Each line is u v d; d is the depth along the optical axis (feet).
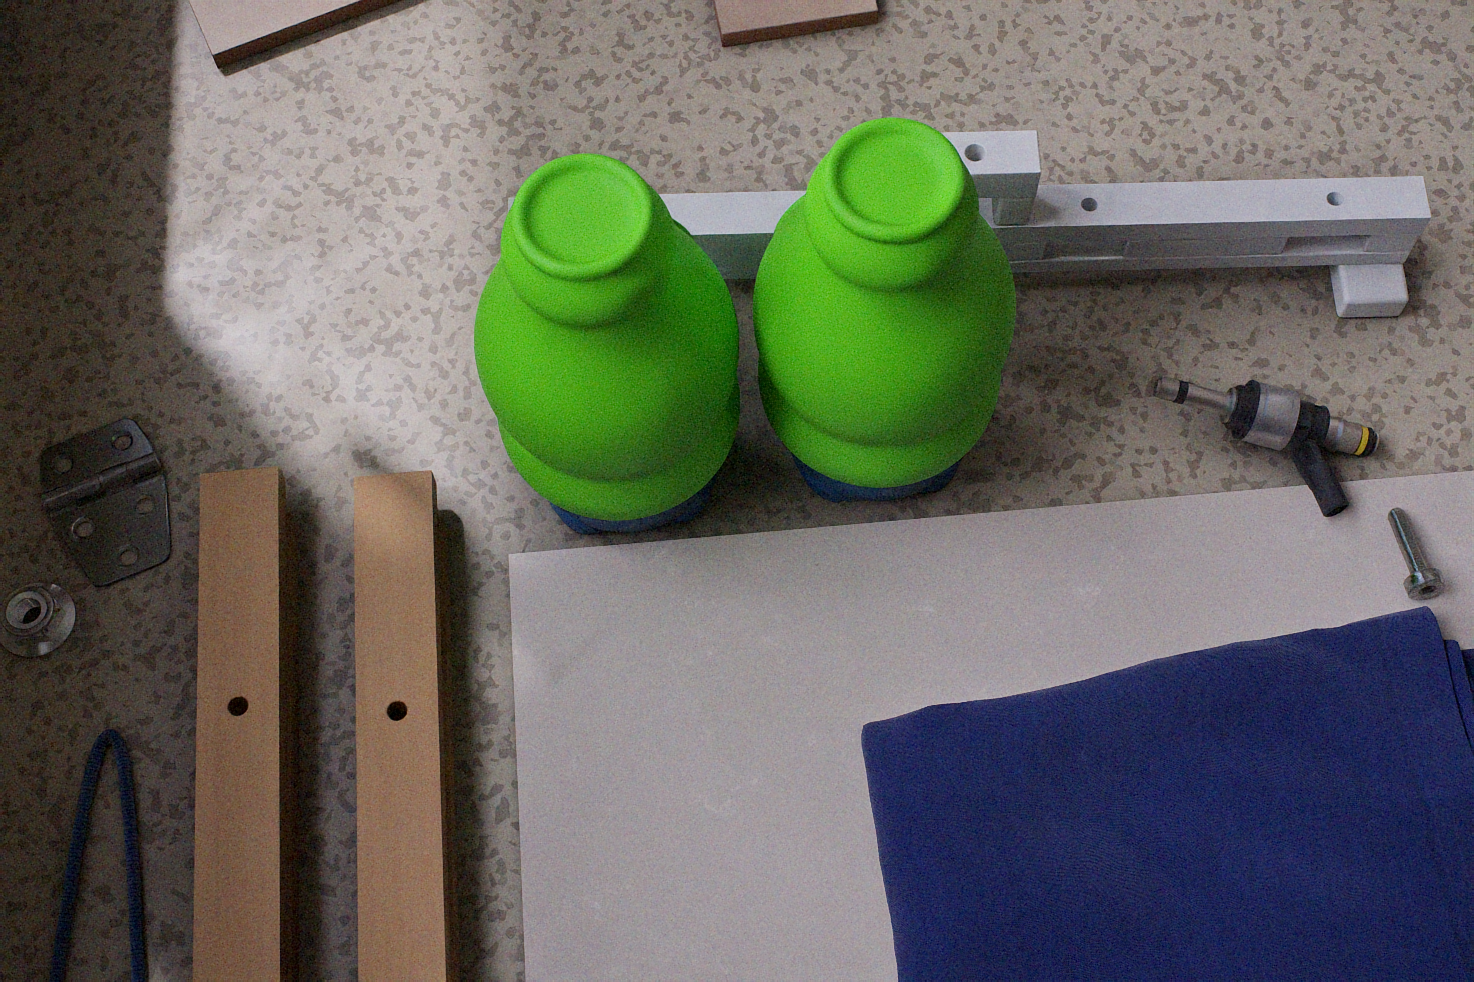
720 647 2.001
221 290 2.198
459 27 2.348
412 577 1.976
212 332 2.175
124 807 1.935
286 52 2.336
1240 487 2.076
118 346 2.170
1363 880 1.861
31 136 2.291
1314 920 1.846
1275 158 2.250
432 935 1.824
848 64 2.316
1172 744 1.909
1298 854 1.873
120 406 2.138
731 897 1.893
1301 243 2.125
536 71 2.318
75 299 2.196
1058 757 1.898
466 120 2.290
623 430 1.773
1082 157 2.255
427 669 1.934
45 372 2.157
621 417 1.762
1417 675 1.941
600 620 2.016
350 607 2.034
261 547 1.993
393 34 2.345
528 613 2.020
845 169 1.676
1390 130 2.264
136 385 2.149
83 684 2.003
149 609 2.037
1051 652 1.993
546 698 1.981
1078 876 1.855
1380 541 2.039
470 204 2.241
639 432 1.779
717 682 1.986
